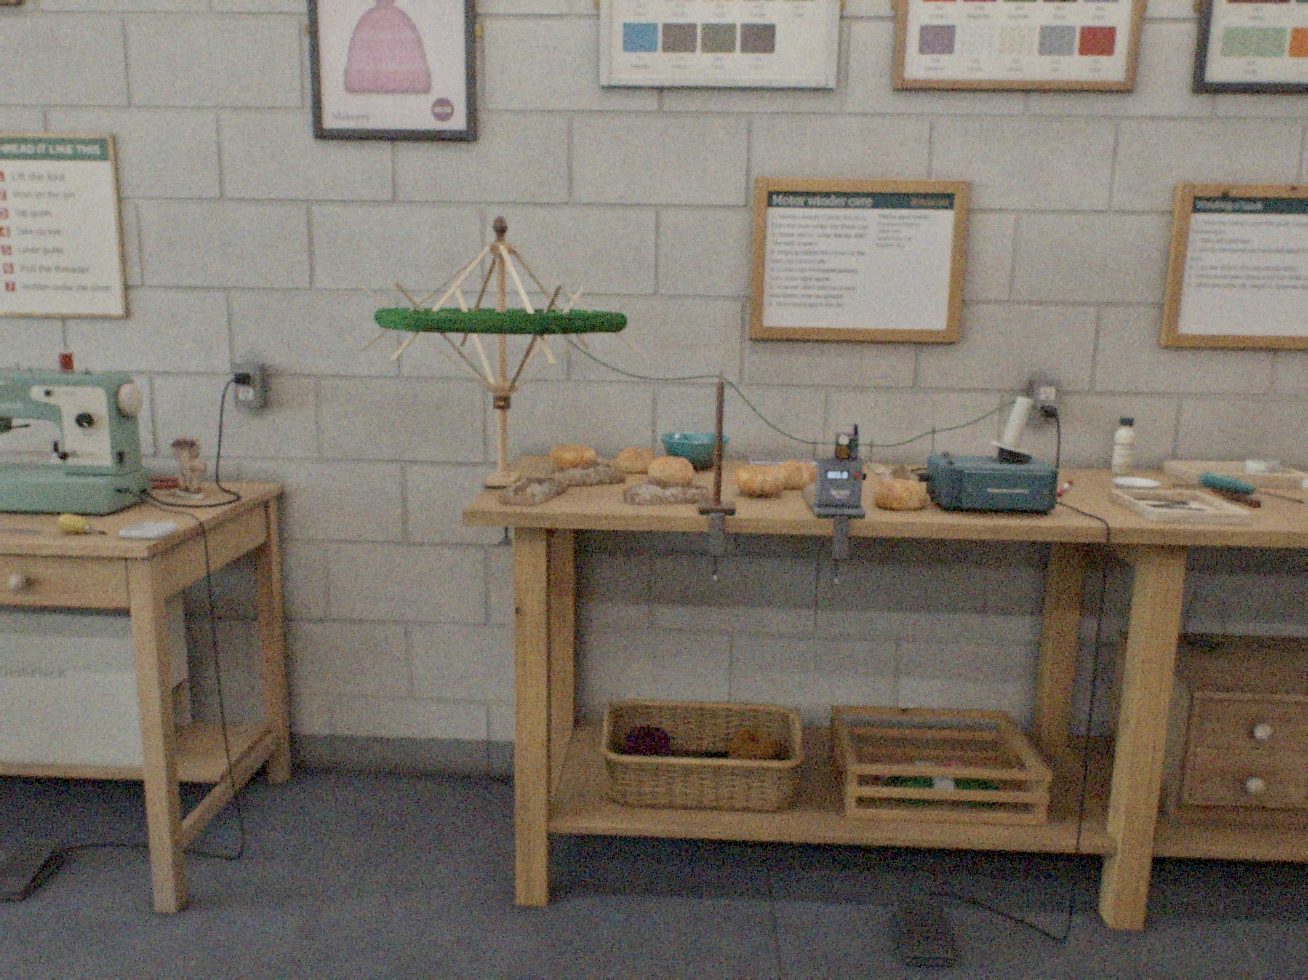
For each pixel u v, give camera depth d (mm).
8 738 2270
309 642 2535
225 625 2537
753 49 2222
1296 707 1971
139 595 1880
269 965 1854
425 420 2419
